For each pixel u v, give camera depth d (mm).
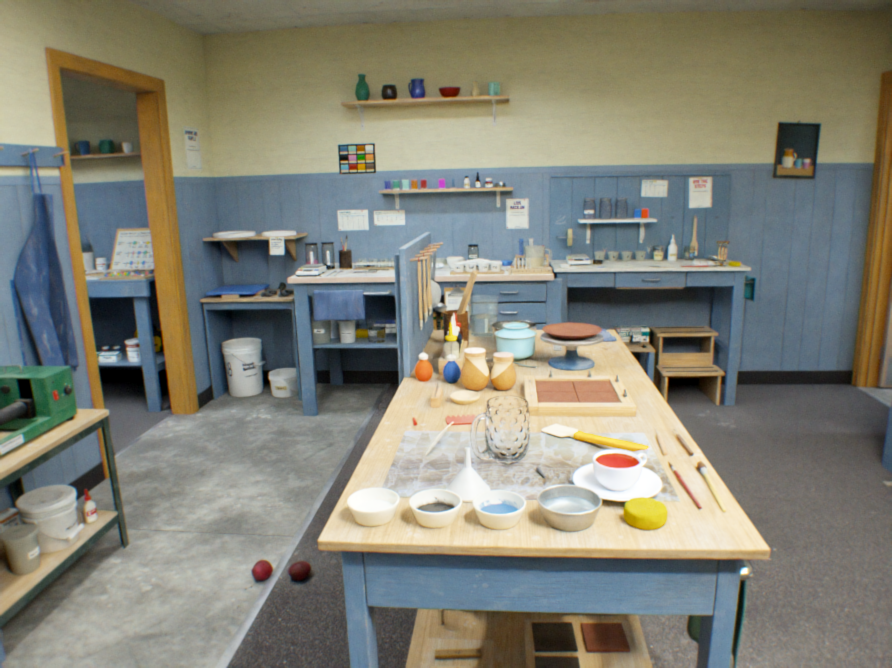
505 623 1709
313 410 4200
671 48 4160
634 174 4335
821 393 4363
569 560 1077
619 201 4396
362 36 4321
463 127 4397
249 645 2077
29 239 2714
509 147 4400
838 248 4344
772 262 4408
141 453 3652
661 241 4430
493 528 1099
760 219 4351
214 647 2066
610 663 1514
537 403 1648
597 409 1614
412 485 1269
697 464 1304
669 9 4051
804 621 2101
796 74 4121
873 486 3013
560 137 4354
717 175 4297
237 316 4856
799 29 4056
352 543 1073
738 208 4349
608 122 4303
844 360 4512
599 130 4320
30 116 2779
